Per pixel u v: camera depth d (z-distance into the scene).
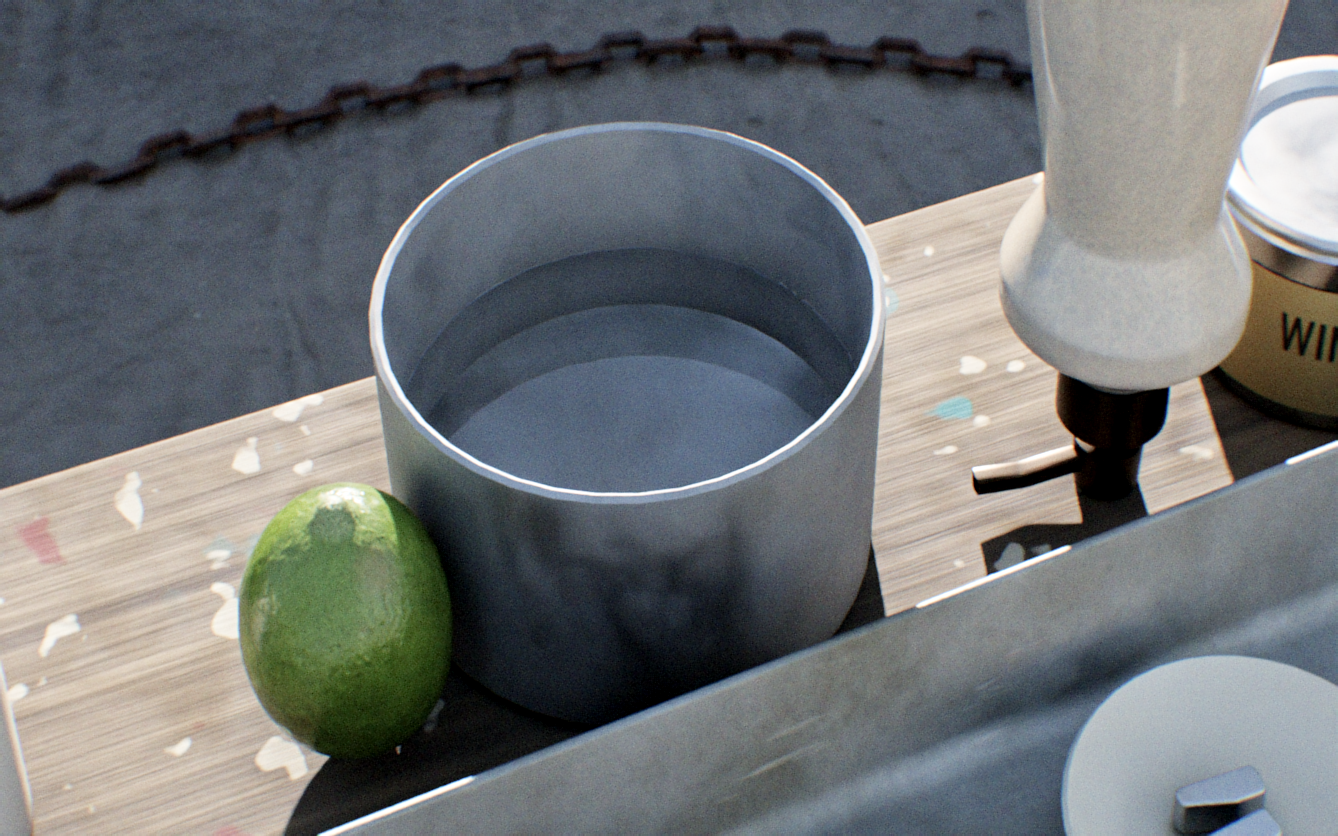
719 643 0.625
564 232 0.708
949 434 0.713
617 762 0.584
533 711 0.641
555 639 0.622
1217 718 0.619
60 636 0.670
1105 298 0.633
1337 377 0.697
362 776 0.633
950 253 0.769
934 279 0.761
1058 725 0.631
